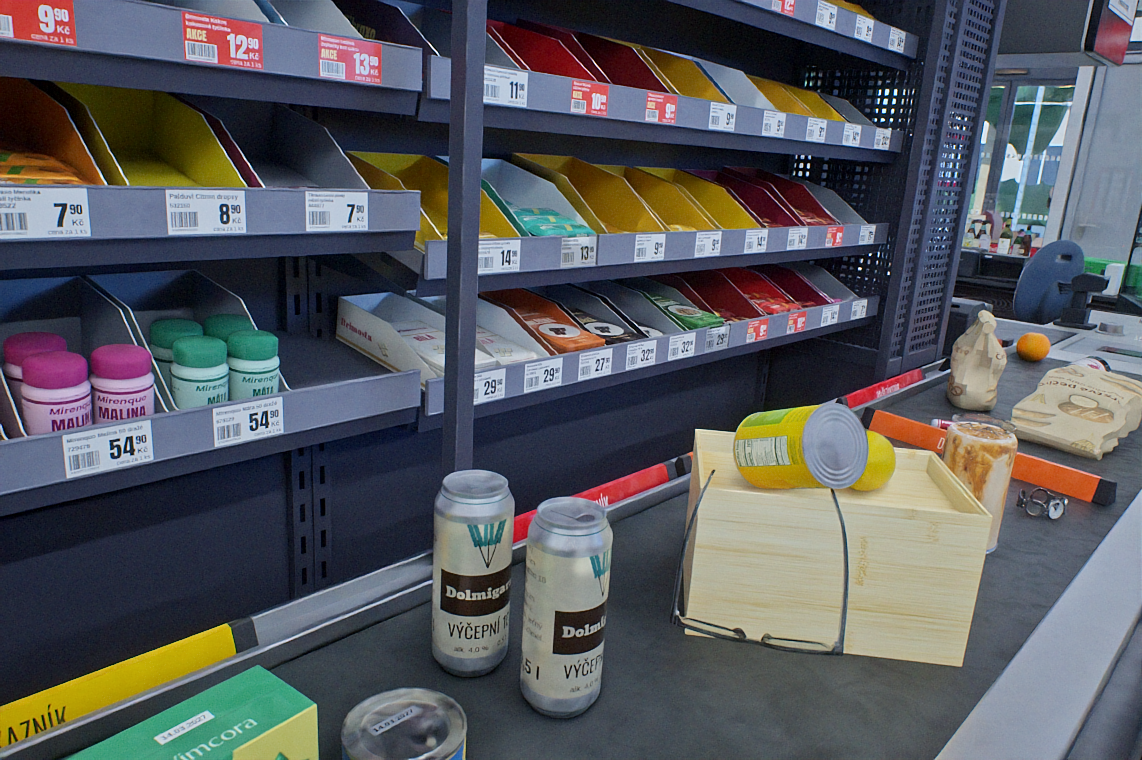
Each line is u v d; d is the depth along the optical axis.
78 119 0.773
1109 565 0.946
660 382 1.790
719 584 0.773
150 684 0.649
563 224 1.131
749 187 1.670
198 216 0.737
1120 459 1.385
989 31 1.838
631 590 0.864
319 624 0.732
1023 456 1.266
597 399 1.642
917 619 0.759
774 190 1.654
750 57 1.764
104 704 0.625
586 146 1.459
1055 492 1.217
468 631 0.684
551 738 0.638
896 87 1.799
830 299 1.788
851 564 0.753
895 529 0.739
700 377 1.903
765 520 0.751
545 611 0.631
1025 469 1.259
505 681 0.703
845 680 0.734
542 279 1.095
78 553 0.983
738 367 2.020
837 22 1.476
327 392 0.869
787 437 0.740
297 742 0.537
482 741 0.630
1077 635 0.794
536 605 0.635
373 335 1.095
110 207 0.684
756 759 0.629
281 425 0.838
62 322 0.896
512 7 1.271
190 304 0.991
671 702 0.689
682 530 1.012
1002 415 1.601
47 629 0.976
